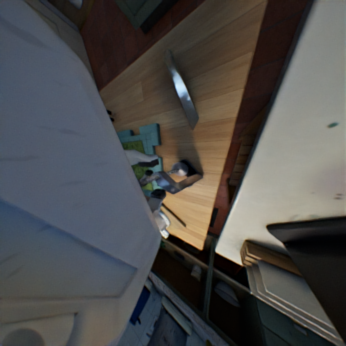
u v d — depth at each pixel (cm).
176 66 12.3
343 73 8.6
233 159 82.0
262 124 13.7
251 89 59.9
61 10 110.4
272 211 16.5
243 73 10.5
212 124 14.1
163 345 60.8
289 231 15.1
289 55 10.3
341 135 10.0
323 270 11.4
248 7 8.7
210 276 85.6
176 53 12.8
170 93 15.4
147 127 19.5
